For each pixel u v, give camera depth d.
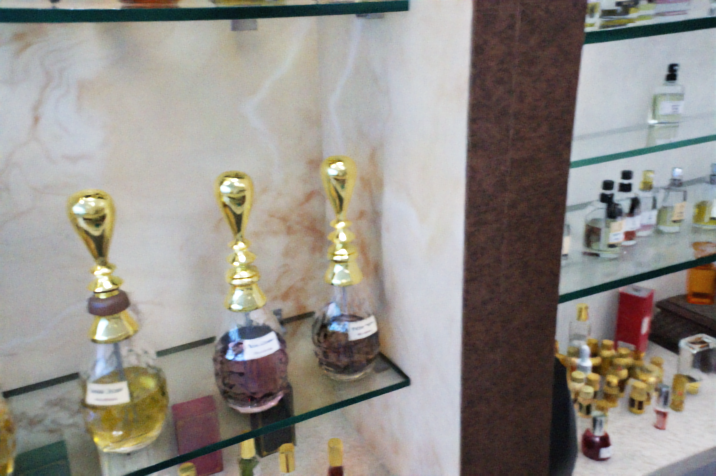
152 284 0.820
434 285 0.678
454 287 0.645
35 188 0.730
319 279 0.928
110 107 0.738
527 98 0.670
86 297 0.790
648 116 1.133
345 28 0.746
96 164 0.749
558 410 0.876
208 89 0.779
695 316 1.196
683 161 1.206
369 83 0.720
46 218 0.744
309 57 0.823
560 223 0.745
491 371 0.680
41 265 0.757
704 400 1.104
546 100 0.682
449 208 0.626
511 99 0.586
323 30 0.798
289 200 0.869
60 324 0.786
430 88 0.617
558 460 0.897
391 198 0.725
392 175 0.713
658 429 1.035
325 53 0.805
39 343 0.783
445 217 0.635
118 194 0.769
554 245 0.752
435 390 0.720
